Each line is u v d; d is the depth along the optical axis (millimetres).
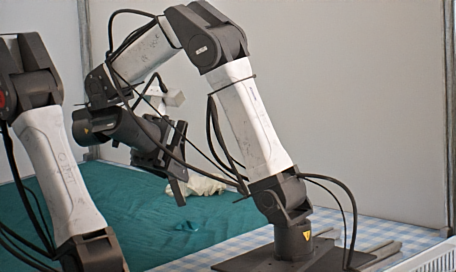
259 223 2242
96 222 1620
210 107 1921
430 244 2070
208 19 1964
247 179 1927
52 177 1624
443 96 2085
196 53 1906
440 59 2104
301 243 1884
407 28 2145
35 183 2581
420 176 2166
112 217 2313
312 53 2304
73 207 1612
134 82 2031
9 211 2370
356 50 2230
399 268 1966
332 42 2267
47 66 1704
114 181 2580
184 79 2556
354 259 1910
